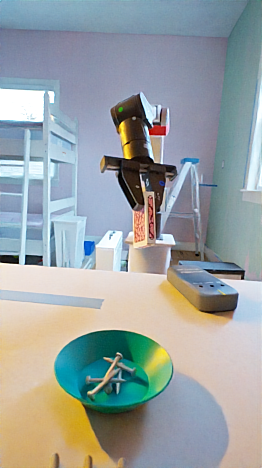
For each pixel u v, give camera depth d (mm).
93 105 3674
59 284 501
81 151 3789
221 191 3292
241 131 2723
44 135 2377
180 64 3535
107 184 3853
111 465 188
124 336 307
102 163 489
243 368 298
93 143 3762
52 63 3604
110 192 3872
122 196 3874
